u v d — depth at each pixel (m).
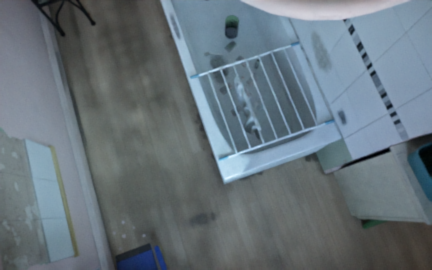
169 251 2.279
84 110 2.523
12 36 1.939
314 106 1.940
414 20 1.073
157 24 2.688
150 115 2.508
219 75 2.414
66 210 1.833
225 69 2.418
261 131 2.311
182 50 2.016
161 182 2.390
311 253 2.267
